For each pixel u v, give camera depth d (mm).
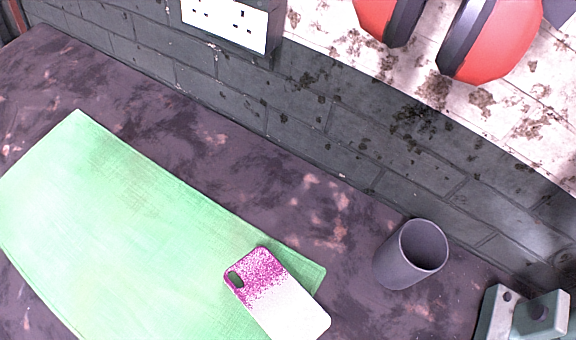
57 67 632
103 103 585
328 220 512
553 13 140
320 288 446
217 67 528
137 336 363
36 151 493
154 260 428
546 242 408
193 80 589
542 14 145
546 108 286
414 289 462
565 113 275
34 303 355
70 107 568
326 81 434
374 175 521
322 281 453
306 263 461
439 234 417
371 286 457
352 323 422
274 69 467
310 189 541
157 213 470
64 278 384
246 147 572
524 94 292
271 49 406
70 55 661
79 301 371
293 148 583
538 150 325
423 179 468
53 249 404
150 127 567
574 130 279
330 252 481
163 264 427
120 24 576
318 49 401
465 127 366
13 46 665
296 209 515
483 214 448
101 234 434
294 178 549
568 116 274
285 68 454
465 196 444
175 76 610
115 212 458
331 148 529
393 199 539
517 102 304
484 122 346
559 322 299
